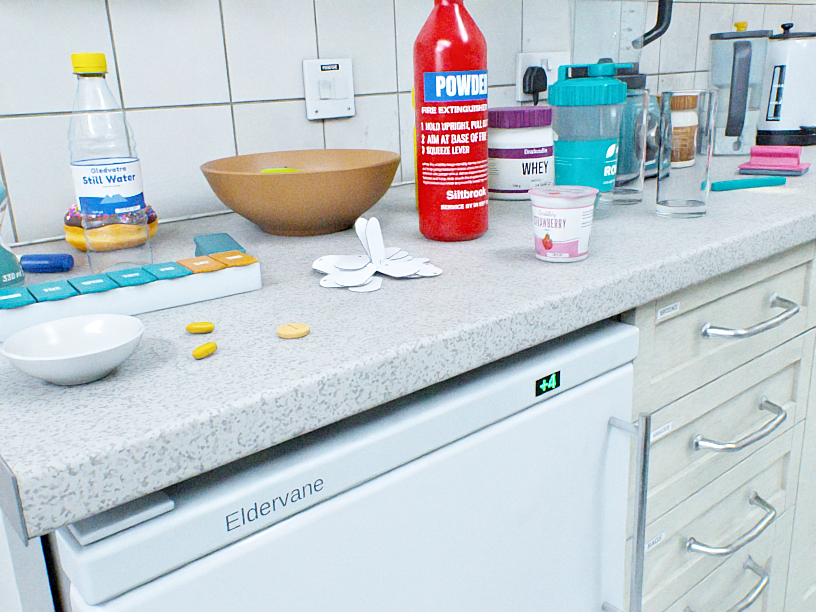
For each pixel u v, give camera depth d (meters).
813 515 1.253
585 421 0.734
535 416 0.682
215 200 1.083
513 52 1.408
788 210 0.953
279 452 0.539
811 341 1.083
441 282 0.701
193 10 1.010
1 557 0.493
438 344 0.565
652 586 0.937
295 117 1.139
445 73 0.800
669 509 0.910
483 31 1.349
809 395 1.119
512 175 1.088
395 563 0.601
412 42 1.252
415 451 0.588
